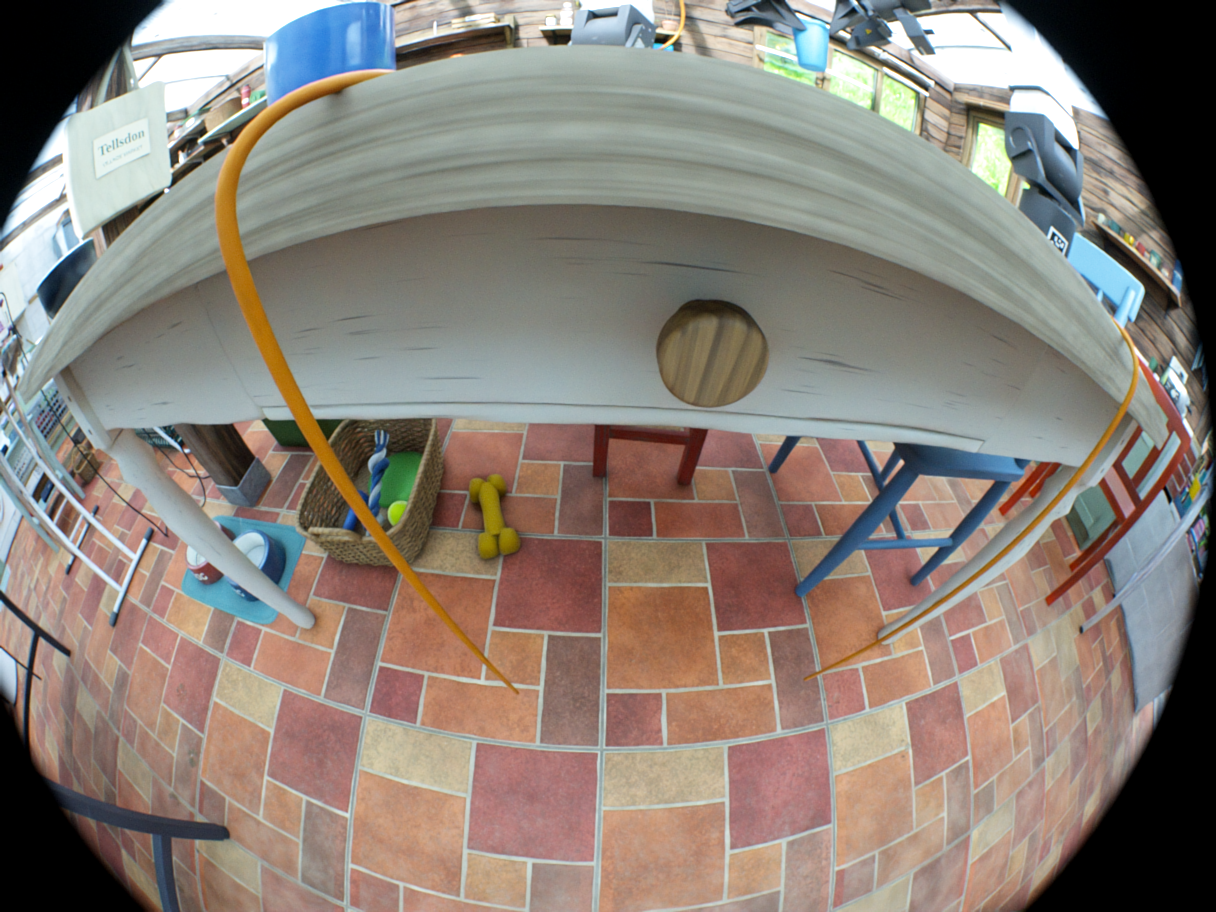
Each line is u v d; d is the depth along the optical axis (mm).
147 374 154
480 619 712
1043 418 150
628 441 1056
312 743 489
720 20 1157
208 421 193
